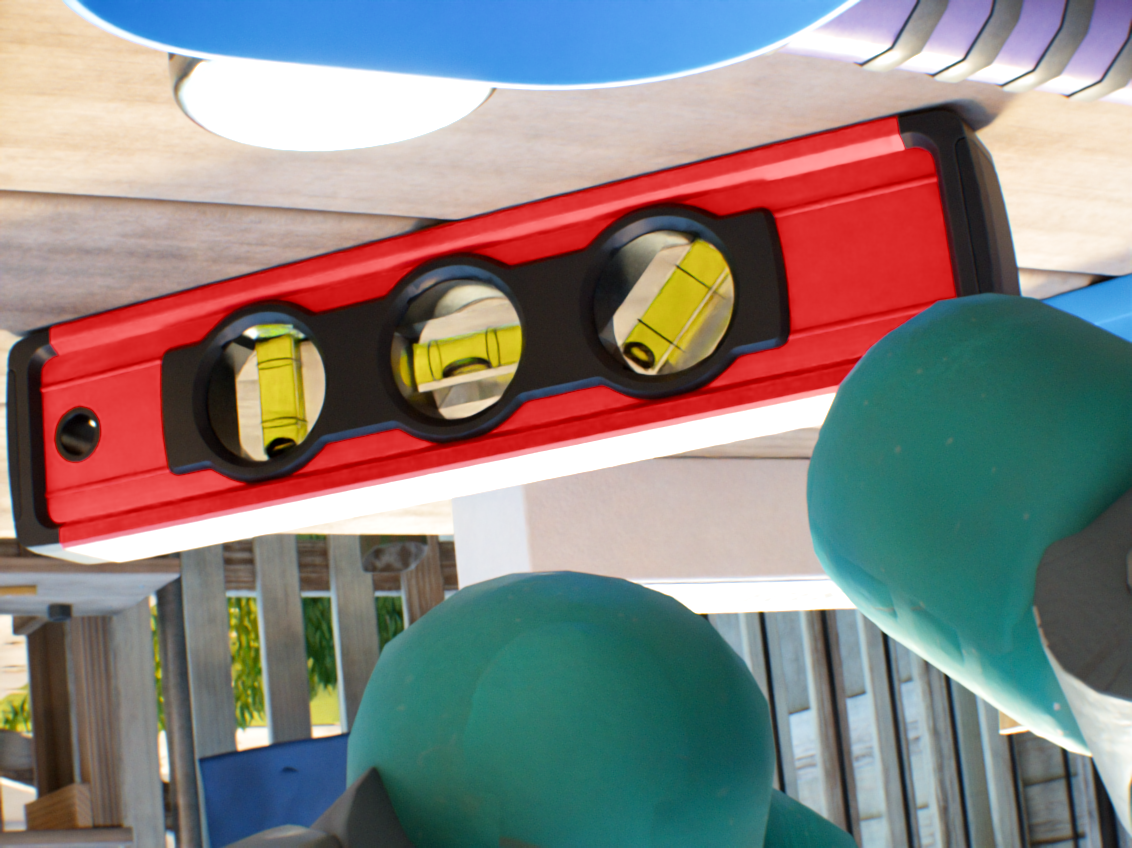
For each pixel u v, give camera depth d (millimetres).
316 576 3502
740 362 436
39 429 501
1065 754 3784
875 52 312
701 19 282
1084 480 106
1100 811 3793
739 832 102
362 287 474
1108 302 554
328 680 6538
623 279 461
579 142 429
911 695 4359
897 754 3620
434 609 107
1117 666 99
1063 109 435
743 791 102
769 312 433
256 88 325
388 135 349
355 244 473
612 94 407
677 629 105
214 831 3085
